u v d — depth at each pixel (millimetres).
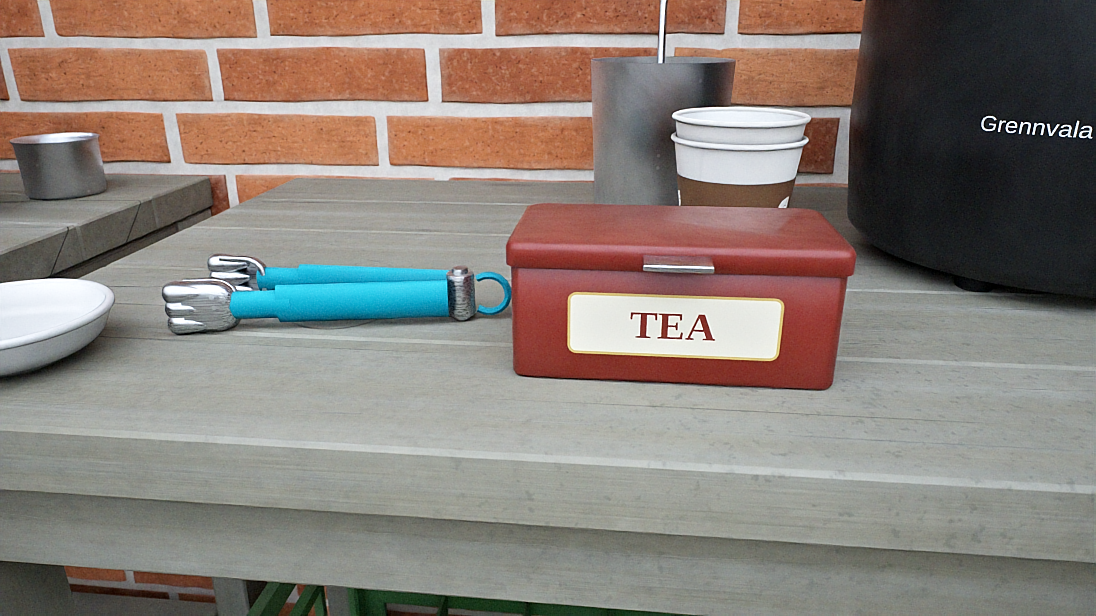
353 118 818
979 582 324
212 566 370
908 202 477
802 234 350
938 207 459
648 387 357
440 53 782
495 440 313
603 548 340
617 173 612
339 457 312
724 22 742
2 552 383
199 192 836
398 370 376
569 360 360
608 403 342
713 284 339
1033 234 426
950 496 286
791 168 464
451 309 433
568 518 309
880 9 484
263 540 361
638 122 587
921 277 506
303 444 313
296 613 703
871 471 290
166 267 537
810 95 756
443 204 715
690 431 319
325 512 351
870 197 512
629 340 353
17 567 411
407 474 311
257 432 320
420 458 307
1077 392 350
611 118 600
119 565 377
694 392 352
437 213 682
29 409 340
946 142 444
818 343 343
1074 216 413
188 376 371
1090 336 411
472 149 814
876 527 294
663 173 597
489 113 801
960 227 452
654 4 743
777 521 298
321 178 837
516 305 355
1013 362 381
